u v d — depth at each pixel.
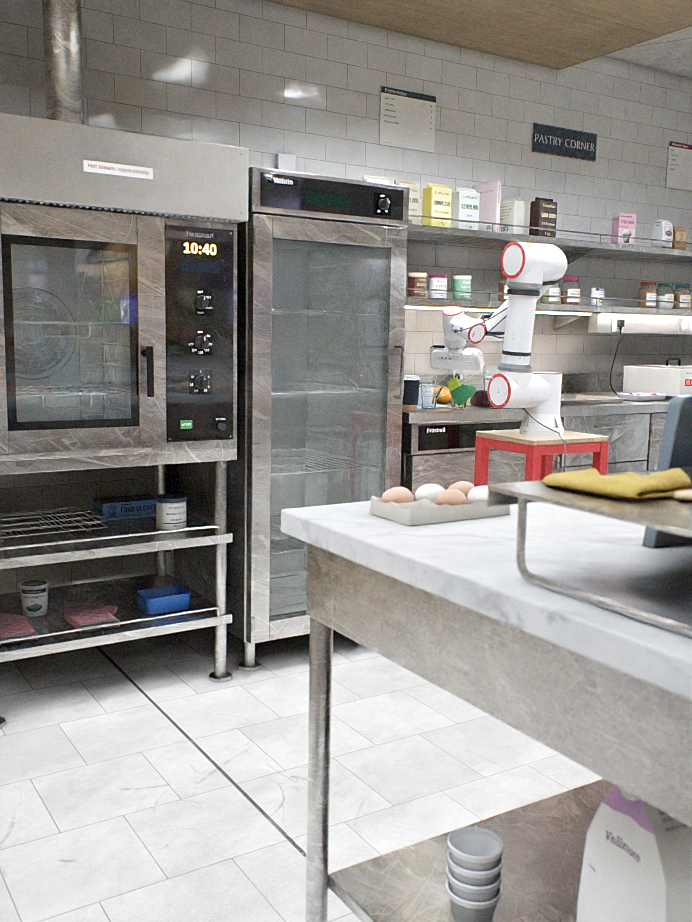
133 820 2.198
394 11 3.666
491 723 2.781
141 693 2.959
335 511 1.530
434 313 4.209
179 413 2.853
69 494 3.408
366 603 1.381
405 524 1.427
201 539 2.963
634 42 4.007
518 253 2.885
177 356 2.826
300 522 1.482
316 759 1.556
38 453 2.571
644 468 4.071
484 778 2.436
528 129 4.368
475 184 4.241
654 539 1.301
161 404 2.767
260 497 3.023
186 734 2.667
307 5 3.619
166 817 2.213
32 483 3.331
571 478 1.082
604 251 4.488
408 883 1.592
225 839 2.122
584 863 1.168
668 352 5.114
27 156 2.450
